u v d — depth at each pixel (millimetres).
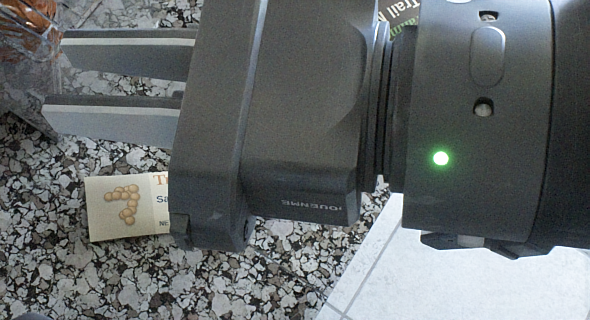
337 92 312
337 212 320
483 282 1792
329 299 1760
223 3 338
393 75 308
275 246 860
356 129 304
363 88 304
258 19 332
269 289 842
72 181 876
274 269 850
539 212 287
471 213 296
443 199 295
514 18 293
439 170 290
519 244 550
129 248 851
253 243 860
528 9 297
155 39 353
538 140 277
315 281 847
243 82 320
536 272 1807
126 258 847
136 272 841
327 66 319
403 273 1790
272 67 323
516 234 301
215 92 321
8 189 869
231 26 333
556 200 282
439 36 293
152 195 855
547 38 285
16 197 866
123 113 341
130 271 842
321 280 848
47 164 882
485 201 291
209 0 340
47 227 855
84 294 830
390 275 1787
